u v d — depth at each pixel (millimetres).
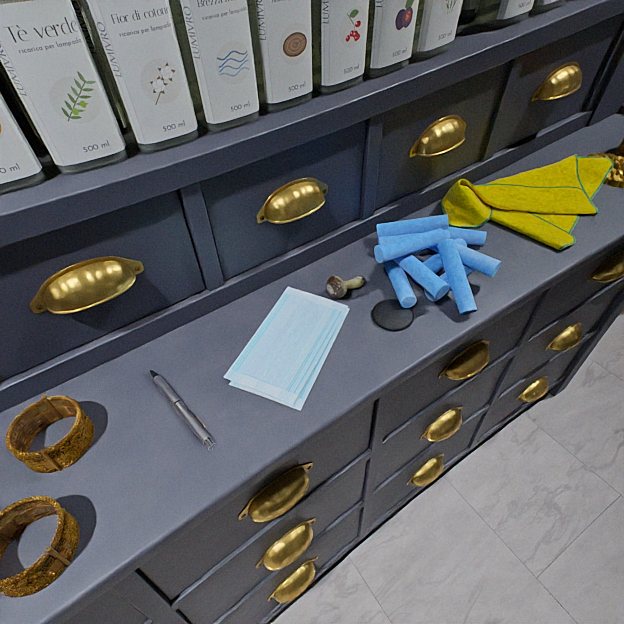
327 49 544
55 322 526
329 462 683
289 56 519
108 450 510
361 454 751
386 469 888
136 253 530
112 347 581
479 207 748
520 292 654
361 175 671
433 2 593
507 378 983
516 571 1113
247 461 494
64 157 449
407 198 763
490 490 1233
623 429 1347
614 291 1060
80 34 406
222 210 562
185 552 567
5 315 489
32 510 454
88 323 551
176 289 596
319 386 555
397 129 659
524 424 1358
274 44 502
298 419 525
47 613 416
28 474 497
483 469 1270
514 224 741
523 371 1052
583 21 747
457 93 689
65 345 552
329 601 1078
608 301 1089
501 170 871
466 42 675
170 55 446
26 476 496
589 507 1207
